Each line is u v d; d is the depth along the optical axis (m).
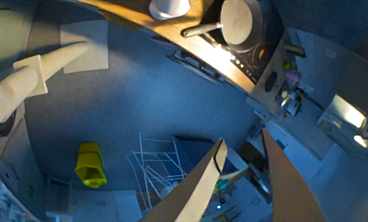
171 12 0.251
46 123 0.977
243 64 0.631
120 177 2.078
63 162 1.329
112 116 1.408
